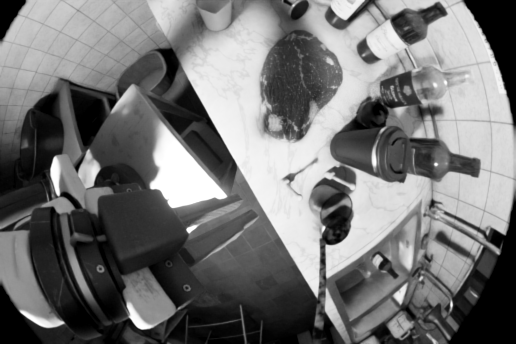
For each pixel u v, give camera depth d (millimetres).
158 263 65
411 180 365
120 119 341
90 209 61
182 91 1184
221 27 295
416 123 338
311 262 395
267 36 314
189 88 1182
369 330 535
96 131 1061
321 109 339
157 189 78
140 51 919
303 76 312
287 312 1538
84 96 859
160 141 350
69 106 592
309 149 351
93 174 361
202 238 107
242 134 347
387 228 387
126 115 340
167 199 81
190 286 64
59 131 563
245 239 1357
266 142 349
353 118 341
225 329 1606
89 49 547
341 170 358
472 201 145
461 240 177
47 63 328
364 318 670
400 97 225
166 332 1031
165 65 930
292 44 302
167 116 1211
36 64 249
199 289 66
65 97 576
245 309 1514
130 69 956
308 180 361
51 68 384
